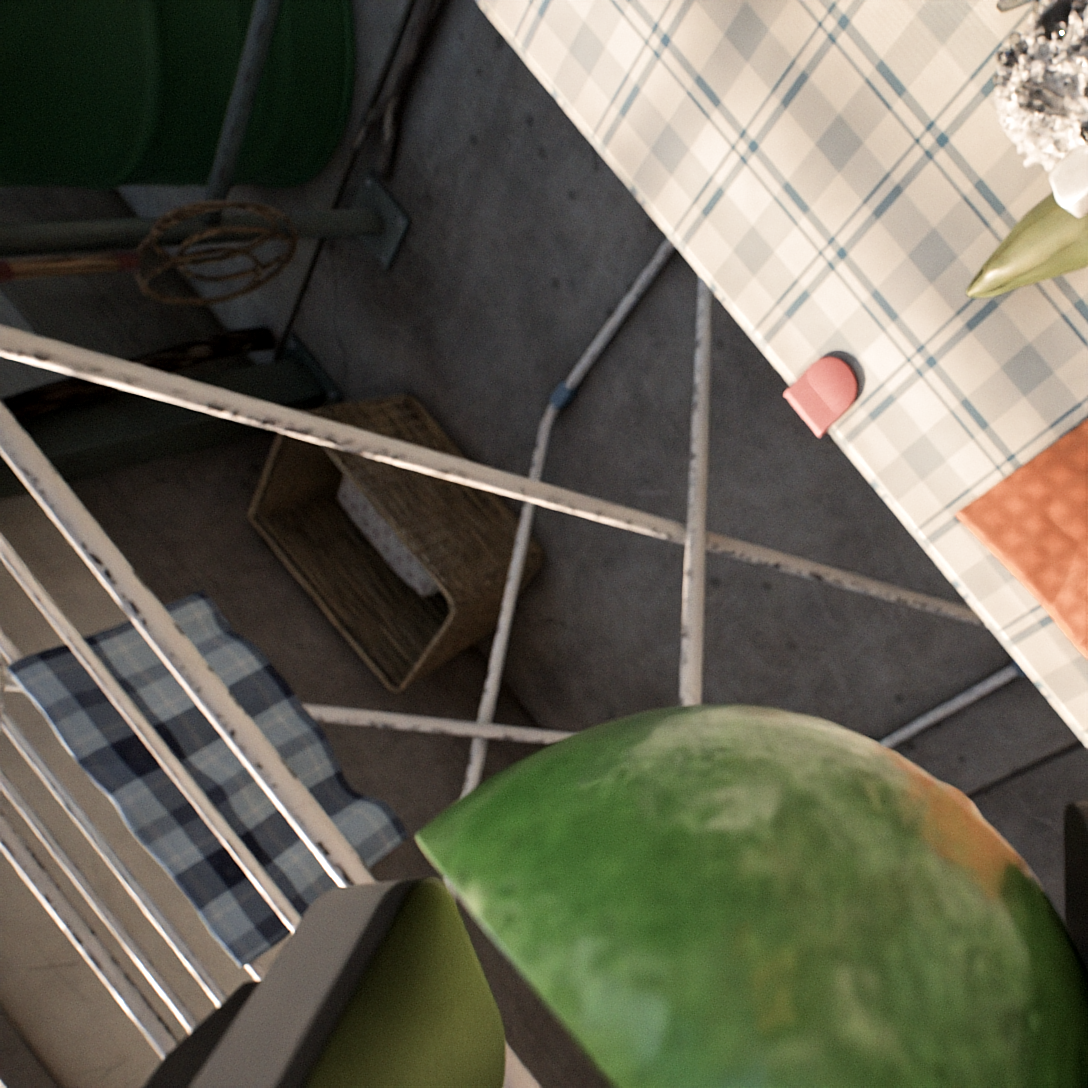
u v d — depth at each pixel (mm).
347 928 54
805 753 50
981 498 371
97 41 1130
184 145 1321
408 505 1500
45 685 583
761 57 350
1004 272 313
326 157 1525
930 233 343
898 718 1383
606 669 1685
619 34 376
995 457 364
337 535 1746
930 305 354
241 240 1331
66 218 1789
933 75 322
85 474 1488
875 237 354
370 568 1804
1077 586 364
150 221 1217
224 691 457
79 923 775
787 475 1316
